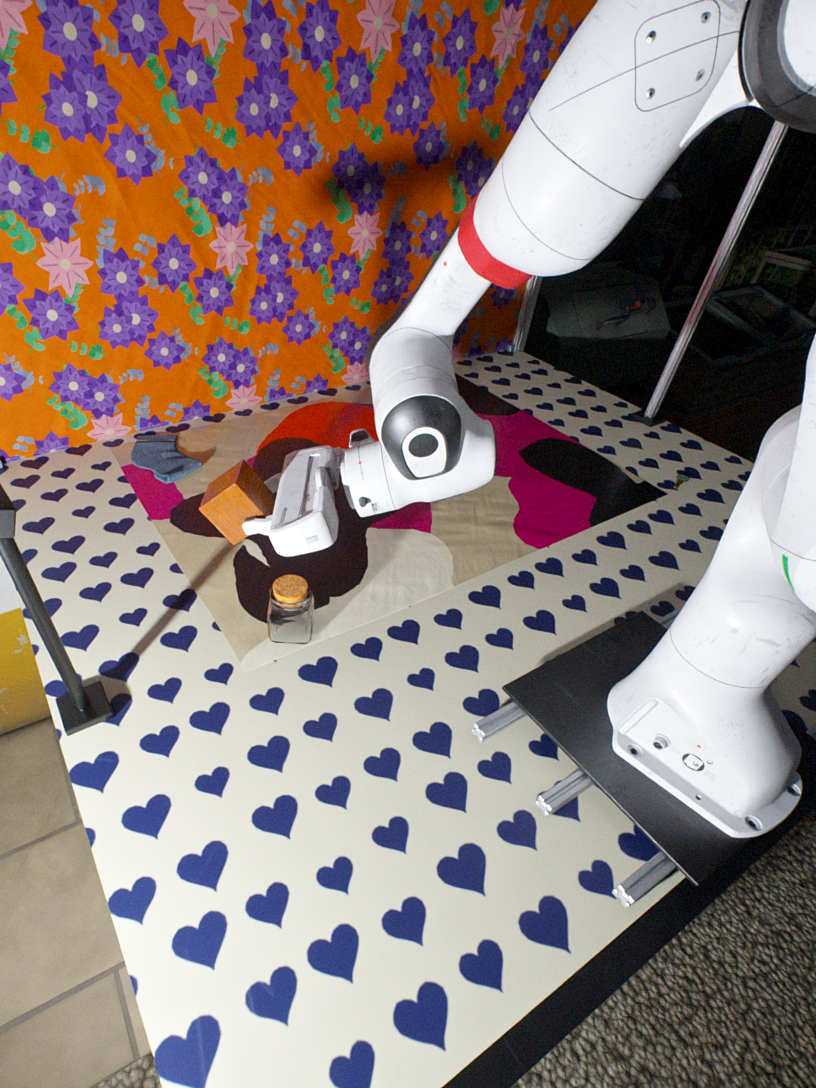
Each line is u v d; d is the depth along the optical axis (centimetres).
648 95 34.2
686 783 63.3
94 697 72.1
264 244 113.1
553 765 68.5
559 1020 50.4
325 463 73.9
